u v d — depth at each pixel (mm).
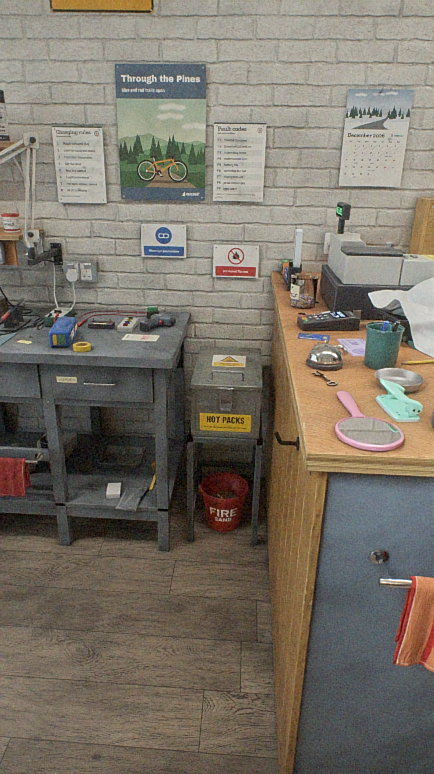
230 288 2379
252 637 1818
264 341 2465
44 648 1764
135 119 2121
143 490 2229
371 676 1067
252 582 2059
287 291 1952
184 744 1479
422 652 934
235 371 2014
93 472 2370
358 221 2229
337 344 1375
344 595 990
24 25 2035
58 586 2023
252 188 2193
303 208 2224
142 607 1934
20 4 2009
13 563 2136
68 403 1976
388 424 926
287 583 1300
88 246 2350
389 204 2194
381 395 1041
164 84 2066
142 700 1598
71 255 2371
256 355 2306
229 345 2486
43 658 1728
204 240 2303
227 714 1562
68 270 2329
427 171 2136
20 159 2225
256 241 2290
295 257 1910
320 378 1151
